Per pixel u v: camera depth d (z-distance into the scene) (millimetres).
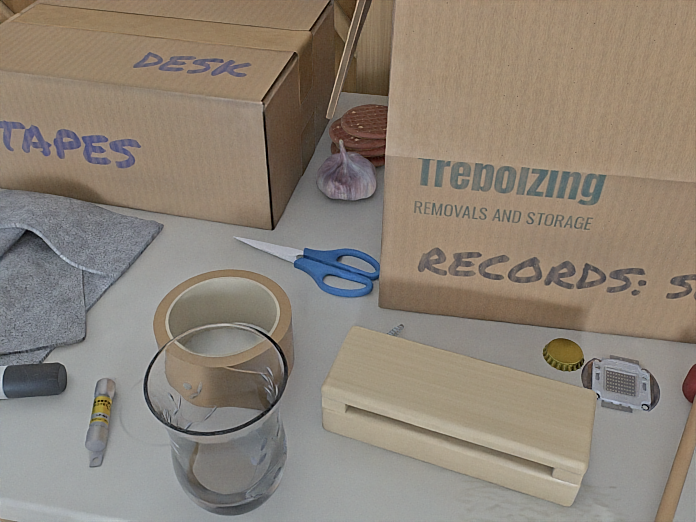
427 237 509
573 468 408
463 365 461
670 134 393
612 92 387
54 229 595
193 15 687
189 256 615
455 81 396
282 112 606
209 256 616
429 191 482
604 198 464
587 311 533
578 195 466
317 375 515
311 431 477
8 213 600
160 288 584
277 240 633
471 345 538
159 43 637
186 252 619
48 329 538
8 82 600
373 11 822
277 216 643
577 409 434
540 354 532
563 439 417
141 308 566
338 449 467
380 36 841
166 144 603
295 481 449
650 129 393
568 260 503
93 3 708
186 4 708
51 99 601
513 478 434
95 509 433
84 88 585
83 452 464
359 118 732
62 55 617
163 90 570
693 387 486
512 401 439
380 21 829
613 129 396
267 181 605
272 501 438
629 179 452
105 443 460
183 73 592
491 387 447
